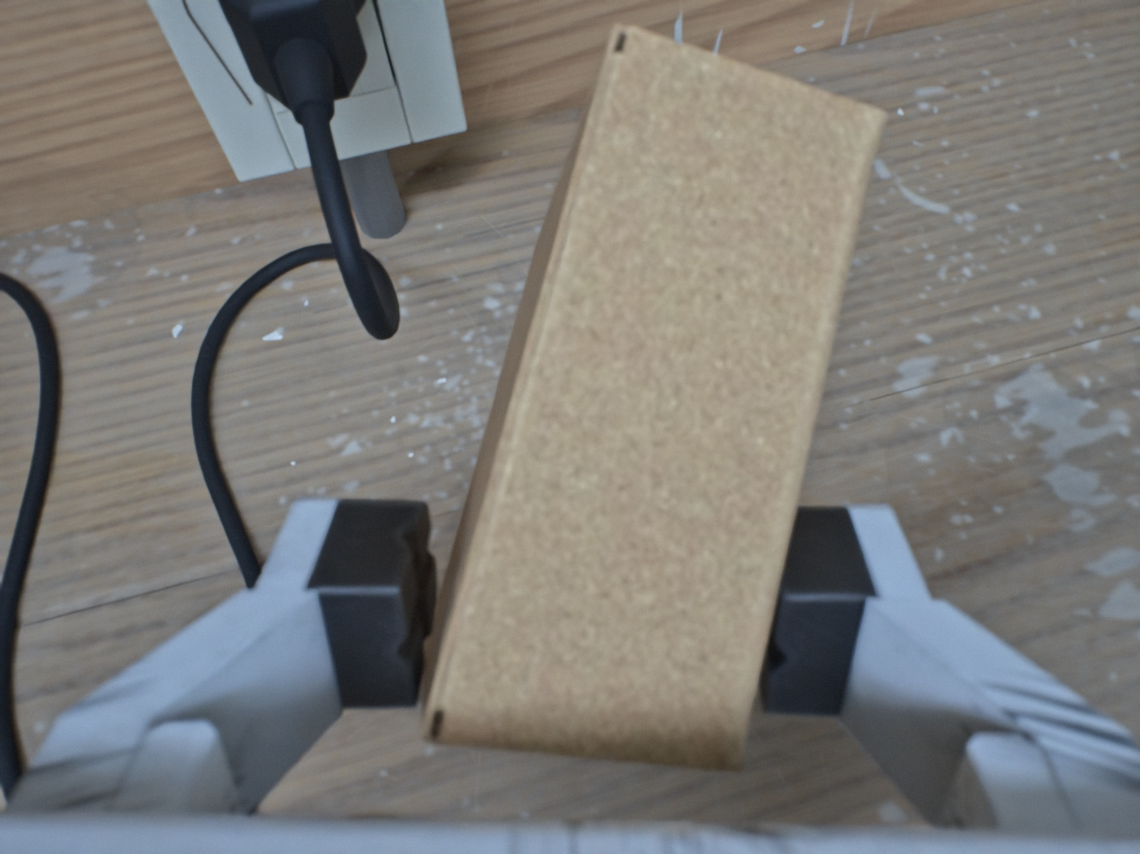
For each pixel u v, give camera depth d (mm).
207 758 74
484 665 84
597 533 87
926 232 339
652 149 92
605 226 90
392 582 93
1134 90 367
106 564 292
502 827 62
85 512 301
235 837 61
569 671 85
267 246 347
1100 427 302
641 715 86
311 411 314
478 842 61
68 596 288
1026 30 384
